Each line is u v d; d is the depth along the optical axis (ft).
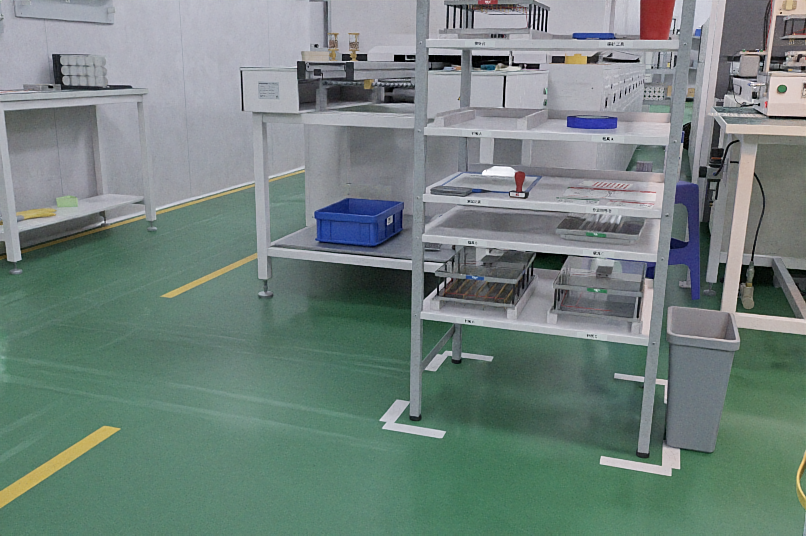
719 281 11.152
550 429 6.589
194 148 16.907
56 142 13.087
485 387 7.416
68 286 10.474
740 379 7.697
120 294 10.154
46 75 12.746
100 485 5.643
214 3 17.121
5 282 10.618
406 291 10.458
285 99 9.230
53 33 12.807
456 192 6.108
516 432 6.526
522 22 11.996
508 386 7.446
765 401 7.205
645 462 6.071
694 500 5.556
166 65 15.710
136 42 14.778
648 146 29.093
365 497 5.528
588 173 7.162
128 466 5.907
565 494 5.604
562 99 11.228
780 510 5.452
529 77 9.680
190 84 16.549
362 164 12.449
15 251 10.954
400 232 10.777
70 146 13.400
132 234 13.576
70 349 8.236
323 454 6.119
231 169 18.431
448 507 5.419
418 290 6.404
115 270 11.285
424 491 5.615
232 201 16.827
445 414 6.838
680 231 14.437
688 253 10.114
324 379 7.549
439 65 12.057
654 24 5.474
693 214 10.035
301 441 6.322
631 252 5.789
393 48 12.285
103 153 13.908
